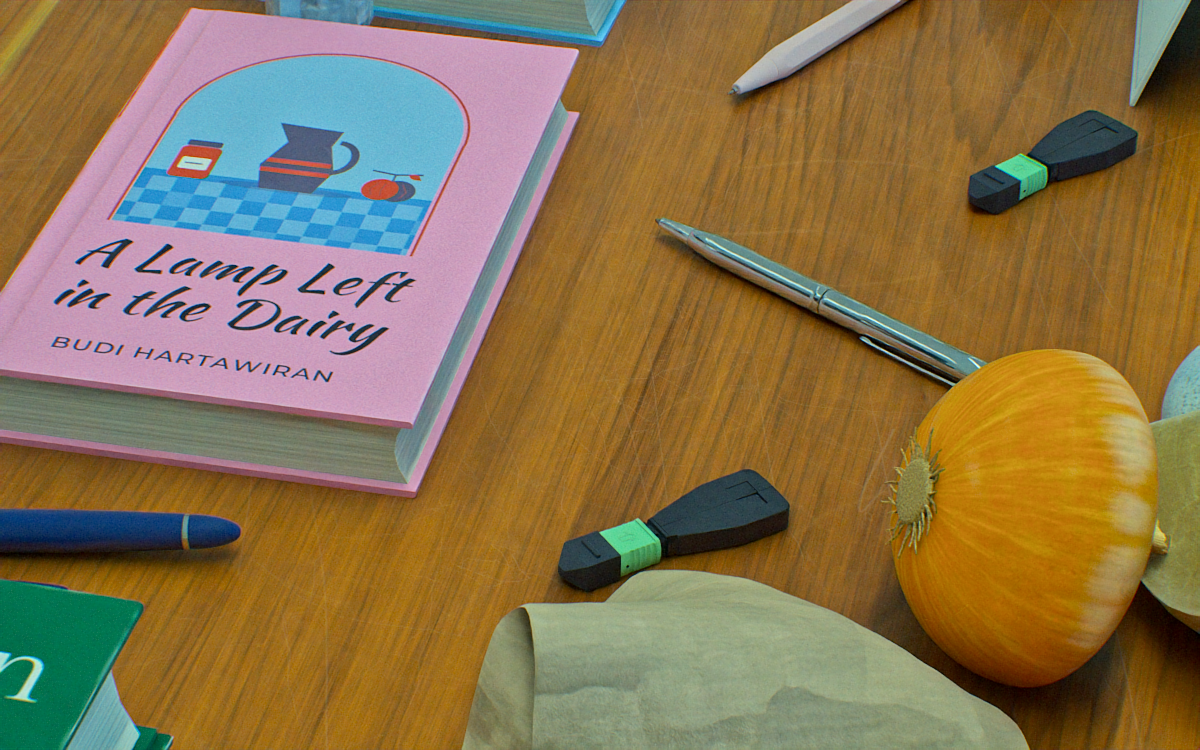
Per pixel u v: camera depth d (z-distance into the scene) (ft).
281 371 2.993
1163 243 3.336
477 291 3.217
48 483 2.997
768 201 3.402
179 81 3.432
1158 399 3.109
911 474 2.702
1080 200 3.404
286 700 2.747
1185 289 3.266
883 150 3.487
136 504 2.971
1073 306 3.240
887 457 3.032
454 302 3.087
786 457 3.031
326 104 3.393
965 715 2.609
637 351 3.174
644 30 3.704
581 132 3.517
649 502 2.974
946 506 2.656
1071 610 2.614
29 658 2.205
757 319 3.220
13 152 3.482
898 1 3.727
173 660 2.789
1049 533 2.600
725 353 3.172
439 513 2.960
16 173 3.446
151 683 2.765
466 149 3.319
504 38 3.688
